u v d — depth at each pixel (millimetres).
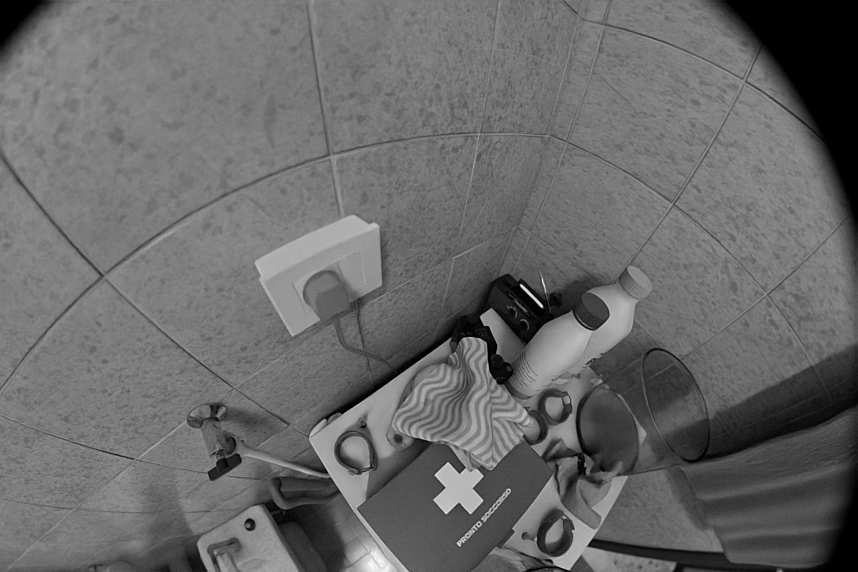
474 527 265
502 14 92
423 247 321
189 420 255
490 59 134
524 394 383
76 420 136
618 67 116
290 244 197
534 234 431
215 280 175
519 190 349
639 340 332
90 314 109
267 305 233
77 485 166
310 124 129
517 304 462
